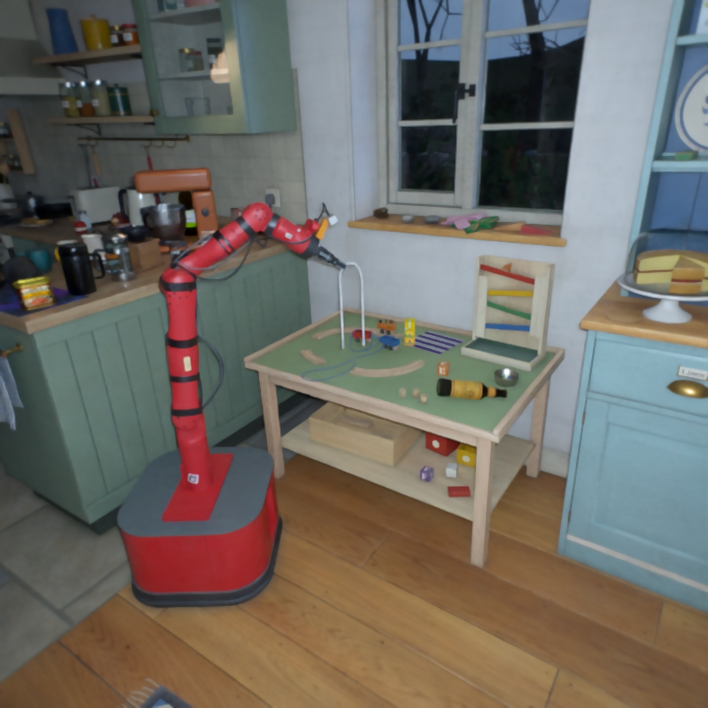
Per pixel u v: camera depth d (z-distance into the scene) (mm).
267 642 1664
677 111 1645
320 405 2972
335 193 2486
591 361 1623
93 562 1996
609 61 1732
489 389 1801
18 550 2072
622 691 1496
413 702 1484
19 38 3208
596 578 1837
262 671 1581
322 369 2080
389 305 2538
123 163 3253
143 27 2356
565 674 1541
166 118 2473
